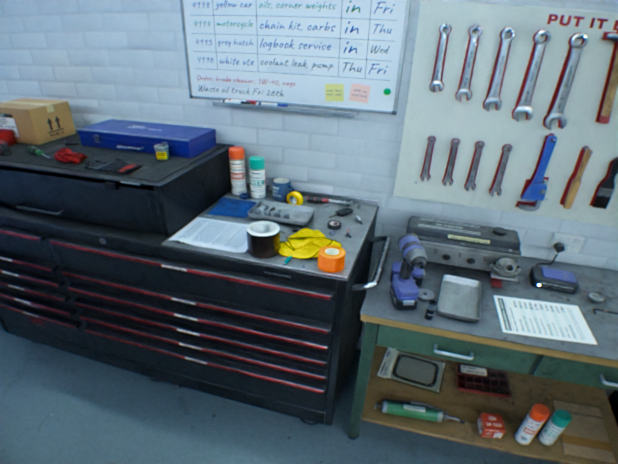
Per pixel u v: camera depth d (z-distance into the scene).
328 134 1.714
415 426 1.682
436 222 1.580
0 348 2.225
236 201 1.736
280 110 1.625
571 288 1.460
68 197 1.525
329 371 1.533
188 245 1.421
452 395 1.832
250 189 1.898
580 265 1.660
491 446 1.595
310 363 1.538
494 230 1.497
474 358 1.371
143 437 1.786
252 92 1.692
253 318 1.492
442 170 1.625
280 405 1.744
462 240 1.504
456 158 1.584
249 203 1.717
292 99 1.661
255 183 1.758
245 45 1.595
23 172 1.526
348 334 1.617
